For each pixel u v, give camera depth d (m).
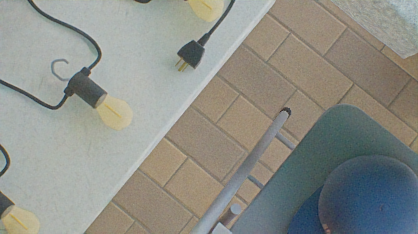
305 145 1.319
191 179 1.766
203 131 1.778
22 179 1.029
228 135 1.777
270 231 1.304
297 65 1.795
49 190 1.027
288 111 1.744
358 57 1.797
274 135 1.570
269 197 1.310
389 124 1.780
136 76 1.044
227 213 1.219
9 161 1.024
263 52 1.798
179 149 1.773
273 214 1.307
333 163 1.316
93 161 1.031
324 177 1.313
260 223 1.305
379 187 1.211
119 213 1.758
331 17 1.807
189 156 1.772
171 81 1.043
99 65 1.045
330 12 1.808
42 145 1.034
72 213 1.024
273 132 1.569
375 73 1.793
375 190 1.210
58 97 1.040
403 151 1.318
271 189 1.311
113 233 1.753
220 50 1.048
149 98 1.040
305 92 1.788
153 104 1.040
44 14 1.046
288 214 1.307
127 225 1.755
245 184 1.765
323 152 1.318
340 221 1.227
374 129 1.322
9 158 1.026
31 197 1.026
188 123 1.780
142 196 1.762
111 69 1.045
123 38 1.049
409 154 1.318
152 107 1.039
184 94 1.041
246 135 1.777
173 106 1.039
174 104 1.040
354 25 1.805
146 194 1.762
